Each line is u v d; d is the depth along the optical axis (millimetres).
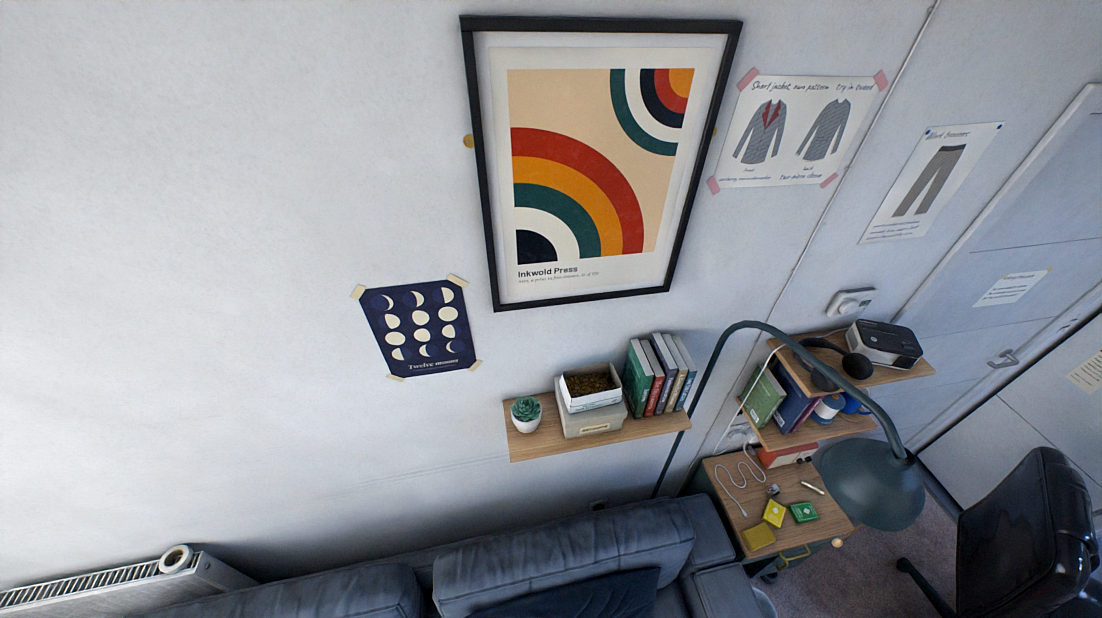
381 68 591
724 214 914
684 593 1623
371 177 691
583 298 970
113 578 1411
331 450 1188
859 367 1158
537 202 782
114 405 901
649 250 925
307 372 960
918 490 740
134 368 846
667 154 773
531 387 1194
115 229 658
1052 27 781
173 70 542
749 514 1636
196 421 989
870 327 1244
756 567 1869
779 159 844
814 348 1271
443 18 568
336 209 715
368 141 653
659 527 1372
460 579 1235
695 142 770
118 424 941
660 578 1458
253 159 634
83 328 762
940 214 1074
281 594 1203
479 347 1031
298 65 567
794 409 1327
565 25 589
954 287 1336
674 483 1976
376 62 585
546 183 759
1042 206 1150
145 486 1113
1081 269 1440
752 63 702
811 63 725
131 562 1365
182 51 531
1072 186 1119
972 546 1625
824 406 1394
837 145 854
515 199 767
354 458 1241
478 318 964
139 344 811
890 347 1187
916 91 810
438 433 1249
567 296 967
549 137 702
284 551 1557
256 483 1217
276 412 1029
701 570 1507
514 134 686
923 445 2461
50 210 620
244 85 569
